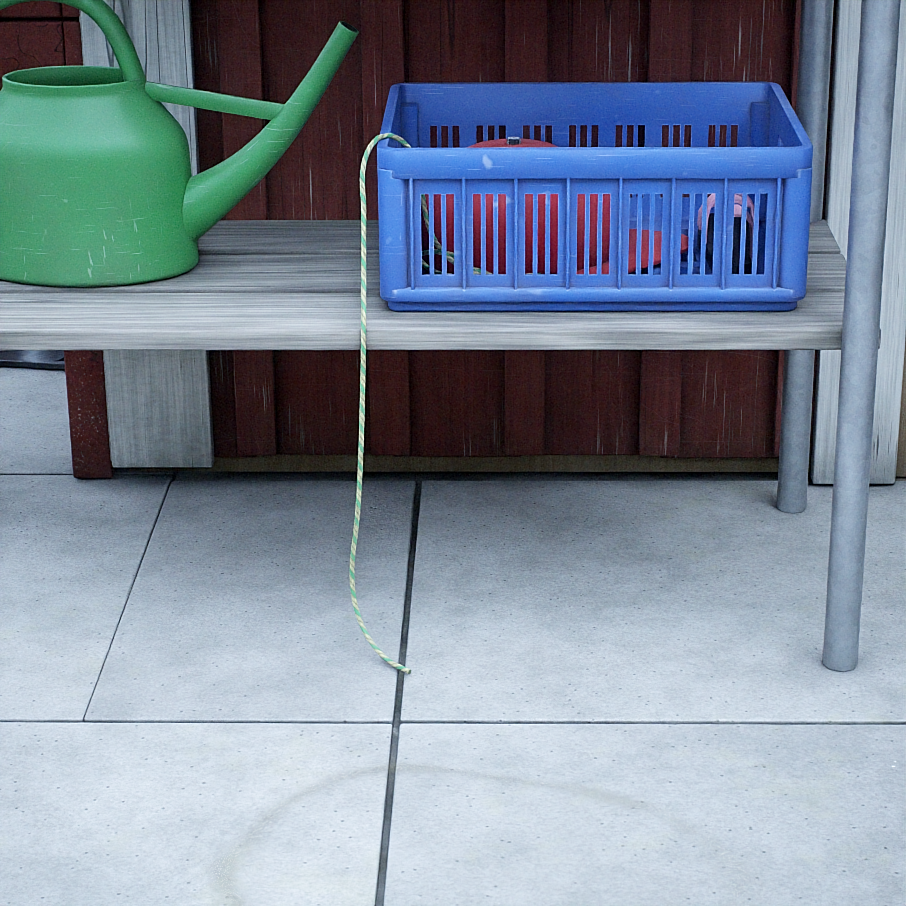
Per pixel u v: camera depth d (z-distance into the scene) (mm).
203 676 2024
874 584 2196
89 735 1921
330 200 2355
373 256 2145
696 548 2281
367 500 2409
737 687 1994
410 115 2163
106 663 2050
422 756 1882
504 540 2304
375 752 1889
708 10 2272
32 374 2804
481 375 2424
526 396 2417
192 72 2282
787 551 2272
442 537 2313
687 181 1929
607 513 2369
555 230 2013
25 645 2086
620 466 2475
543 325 1942
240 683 2010
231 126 2313
